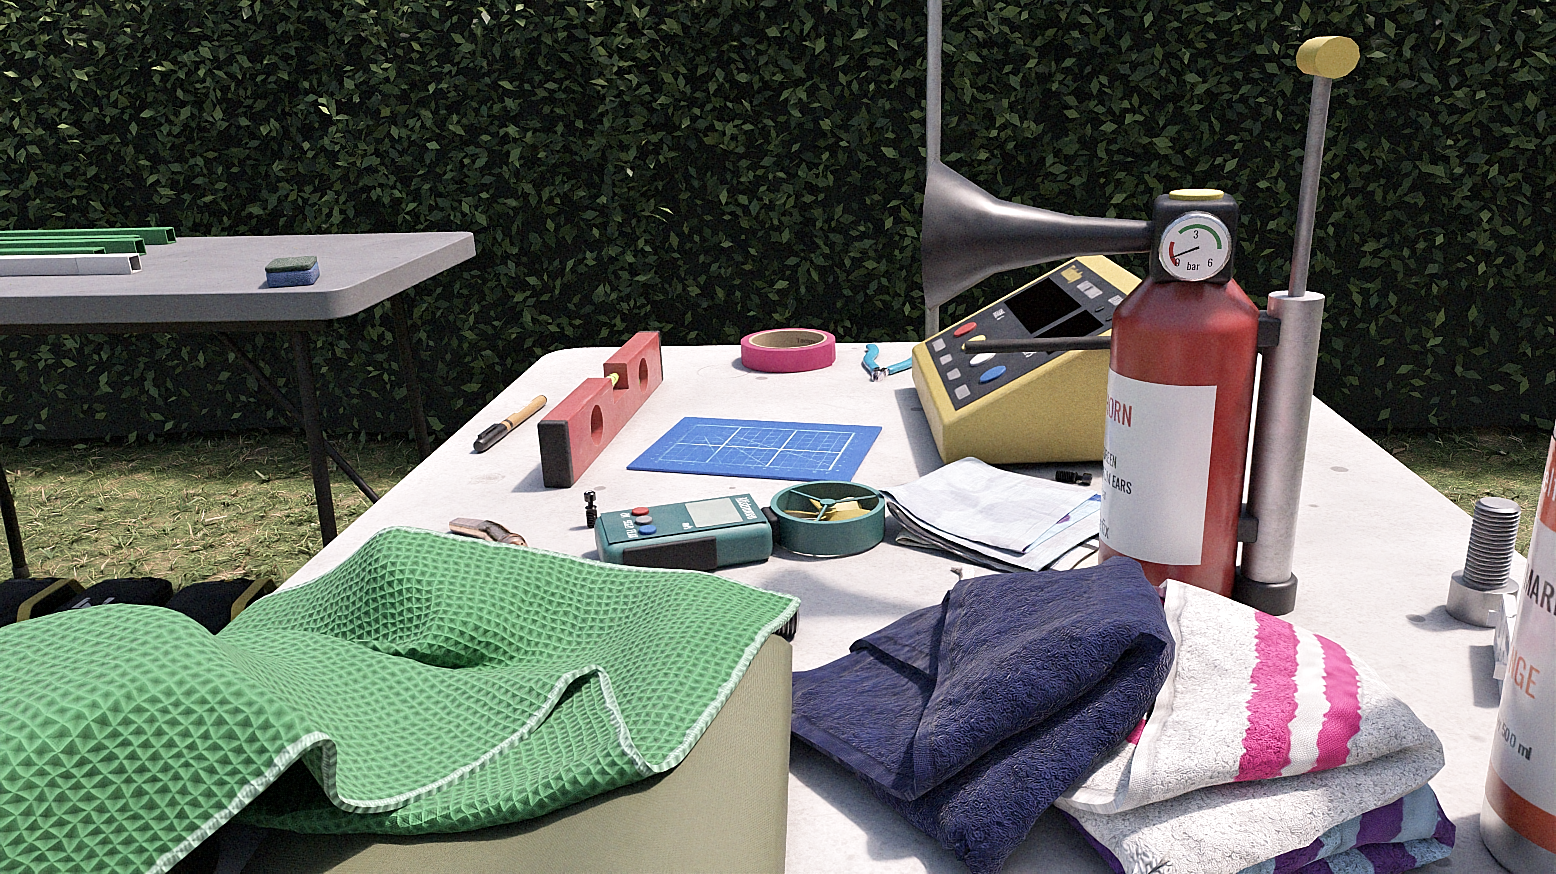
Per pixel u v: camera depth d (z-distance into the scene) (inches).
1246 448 23.42
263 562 100.55
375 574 23.59
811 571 27.15
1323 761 15.74
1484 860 16.94
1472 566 23.57
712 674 19.99
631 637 22.40
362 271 71.91
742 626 21.58
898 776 17.89
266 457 126.62
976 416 32.46
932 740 17.21
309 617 24.51
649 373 42.02
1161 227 22.21
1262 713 16.16
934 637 20.71
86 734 14.81
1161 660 16.89
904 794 17.42
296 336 71.45
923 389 37.62
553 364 47.35
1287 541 23.85
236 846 18.33
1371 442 34.28
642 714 19.10
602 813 17.11
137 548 103.23
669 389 42.99
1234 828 15.55
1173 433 22.75
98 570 100.44
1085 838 17.64
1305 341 22.40
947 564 27.23
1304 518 29.06
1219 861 15.34
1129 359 23.00
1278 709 16.18
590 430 34.99
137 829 15.21
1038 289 39.05
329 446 82.28
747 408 40.21
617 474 34.19
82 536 108.17
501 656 23.08
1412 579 25.61
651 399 41.78
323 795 18.52
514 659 23.19
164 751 15.34
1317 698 16.28
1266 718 16.06
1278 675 17.22
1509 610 21.68
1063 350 31.42
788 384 43.00
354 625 23.55
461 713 20.53
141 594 89.74
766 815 17.24
